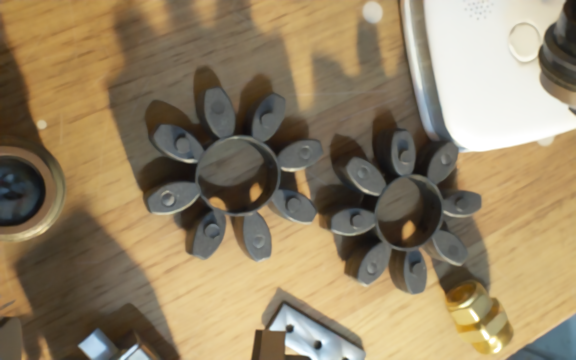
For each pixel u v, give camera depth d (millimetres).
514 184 414
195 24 348
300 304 372
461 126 363
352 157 354
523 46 371
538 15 373
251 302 363
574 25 312
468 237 405
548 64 334
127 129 339
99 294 337
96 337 322
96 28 333
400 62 386
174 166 347
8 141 290
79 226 333
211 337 356
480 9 362
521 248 417
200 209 352
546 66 334
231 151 356
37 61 324
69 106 330
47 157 296
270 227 365
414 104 390
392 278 382
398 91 386
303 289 372
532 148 417
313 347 371
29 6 322
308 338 369
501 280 413
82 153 332
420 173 375
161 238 346
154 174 344
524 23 371
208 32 350
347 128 377
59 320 332
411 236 386
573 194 428
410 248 366
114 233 339
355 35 377
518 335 418
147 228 344
